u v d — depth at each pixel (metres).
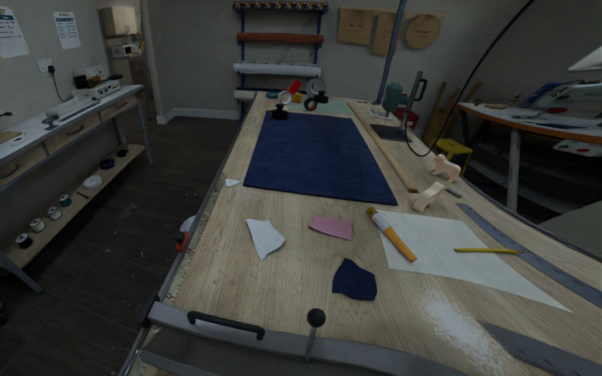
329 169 0.784
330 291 0.414
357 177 0.735
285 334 0.321
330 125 1.126
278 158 0.858
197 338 0.321
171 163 2.485
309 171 0.778
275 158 0.859
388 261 0.455
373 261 0.461
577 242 1.238
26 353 0.912
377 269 0.442
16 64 1.254
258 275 0.460
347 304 0.385
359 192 0.667
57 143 1.257
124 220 1.750
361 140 0.975
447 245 0.469
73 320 1.048
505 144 1.819
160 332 0.321
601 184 1.496
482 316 0.344
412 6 2.144
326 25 2.535
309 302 0.398
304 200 0.661
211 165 2.431
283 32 2.720
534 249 0.456
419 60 2.408
